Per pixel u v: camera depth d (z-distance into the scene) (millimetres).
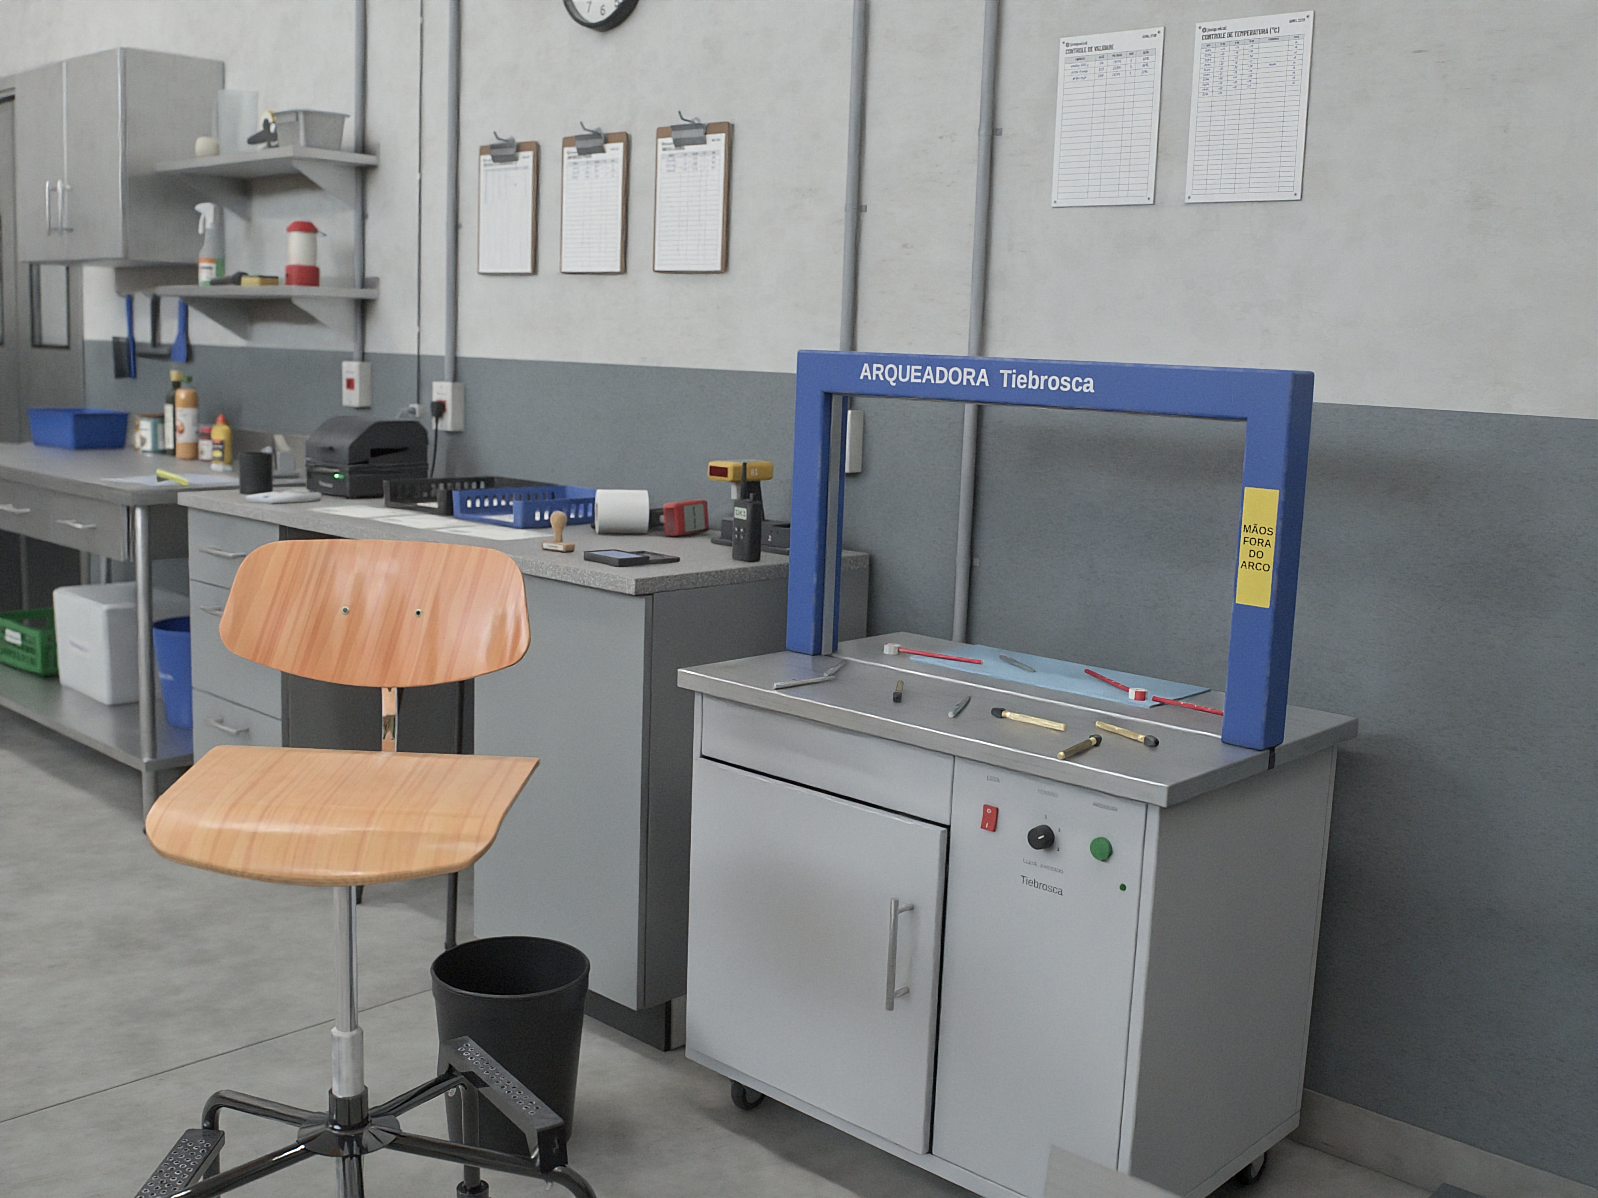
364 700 3802
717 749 2550
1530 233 2281
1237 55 2561
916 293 3061
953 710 2302
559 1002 2468
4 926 3381
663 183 3488
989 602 3008
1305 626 2578
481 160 3924
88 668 4638
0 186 6160
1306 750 2266
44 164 4969
